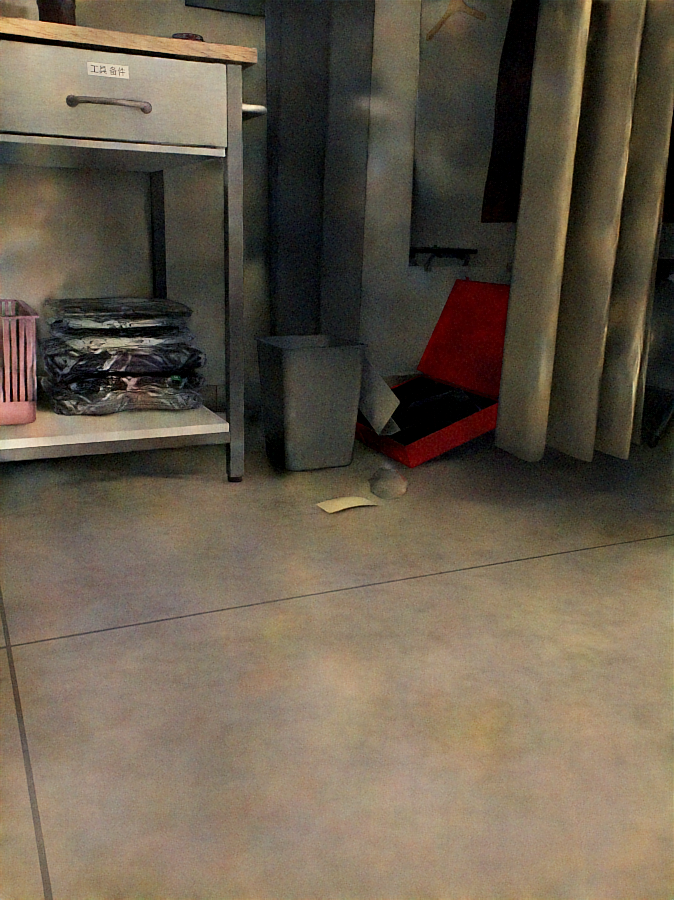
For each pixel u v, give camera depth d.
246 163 2.309
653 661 1.071
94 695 0.961
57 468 1.842
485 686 1.000
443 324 2.280
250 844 0.736
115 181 2.180
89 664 1.028
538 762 0.860
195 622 1.142
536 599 1.242
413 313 2.640
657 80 1.429
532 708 0.957
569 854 0.736
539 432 1.530
